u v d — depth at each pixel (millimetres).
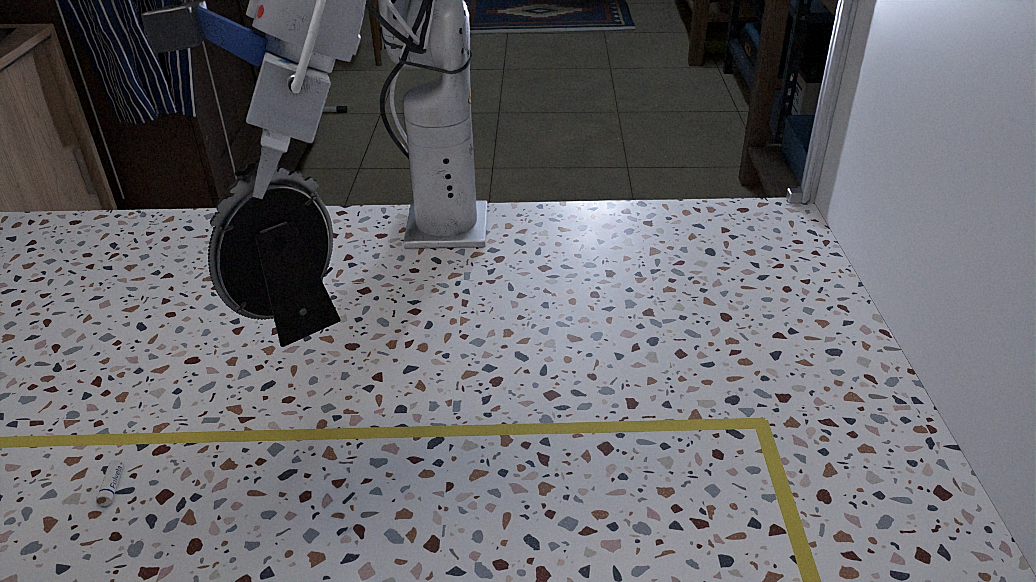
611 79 3615
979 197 824
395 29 994
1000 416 795
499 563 765
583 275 1141
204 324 1066
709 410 923
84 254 1206
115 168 2092
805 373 970
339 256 1190
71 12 1846
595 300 1094
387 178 2908
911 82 963
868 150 1086
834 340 1018
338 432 905
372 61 3843
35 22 1878
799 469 851
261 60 614
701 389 951
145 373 990
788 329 1037
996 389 801
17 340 1046
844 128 1165
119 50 1802
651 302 1088
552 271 1150
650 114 3309
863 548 772
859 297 1089
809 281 1120
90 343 1039
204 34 595
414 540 788
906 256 984
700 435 892
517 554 773
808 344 1013
